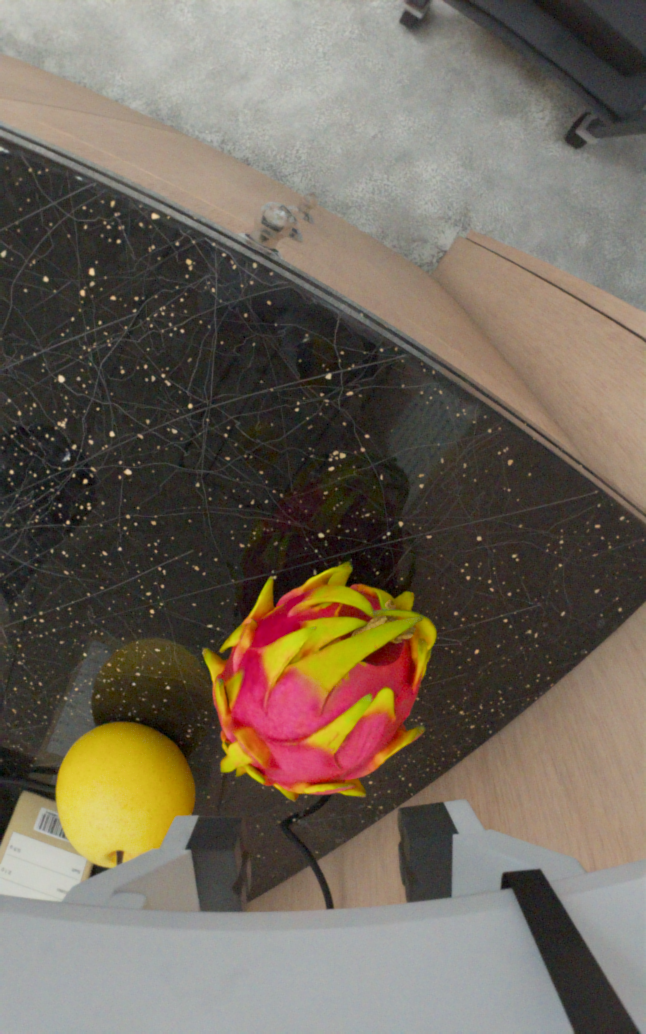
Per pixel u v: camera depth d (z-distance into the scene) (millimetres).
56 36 773
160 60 809
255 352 208
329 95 840
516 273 628
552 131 841
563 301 491
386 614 197
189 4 751
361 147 888
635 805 214
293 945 56
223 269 192
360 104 848
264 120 871
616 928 51
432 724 317
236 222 329
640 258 949
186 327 204
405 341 225
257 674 209
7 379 216
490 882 86
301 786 224
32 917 59
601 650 281
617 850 209
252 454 231
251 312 200
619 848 209
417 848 96
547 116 826
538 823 259
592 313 434
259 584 266
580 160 865
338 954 54
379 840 372
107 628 288
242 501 243
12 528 257
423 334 361
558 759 271
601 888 59
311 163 911
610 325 402
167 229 184
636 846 202
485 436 221
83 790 277
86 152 290
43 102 401
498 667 290
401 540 250
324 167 914
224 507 245
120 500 246
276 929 60
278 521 247
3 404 222
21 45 779
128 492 243
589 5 502
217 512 247
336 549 254
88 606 281
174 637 288
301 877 436
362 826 386
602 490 233
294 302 197
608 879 61
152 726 332
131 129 513
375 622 209
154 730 325
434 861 96
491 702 305
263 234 263
